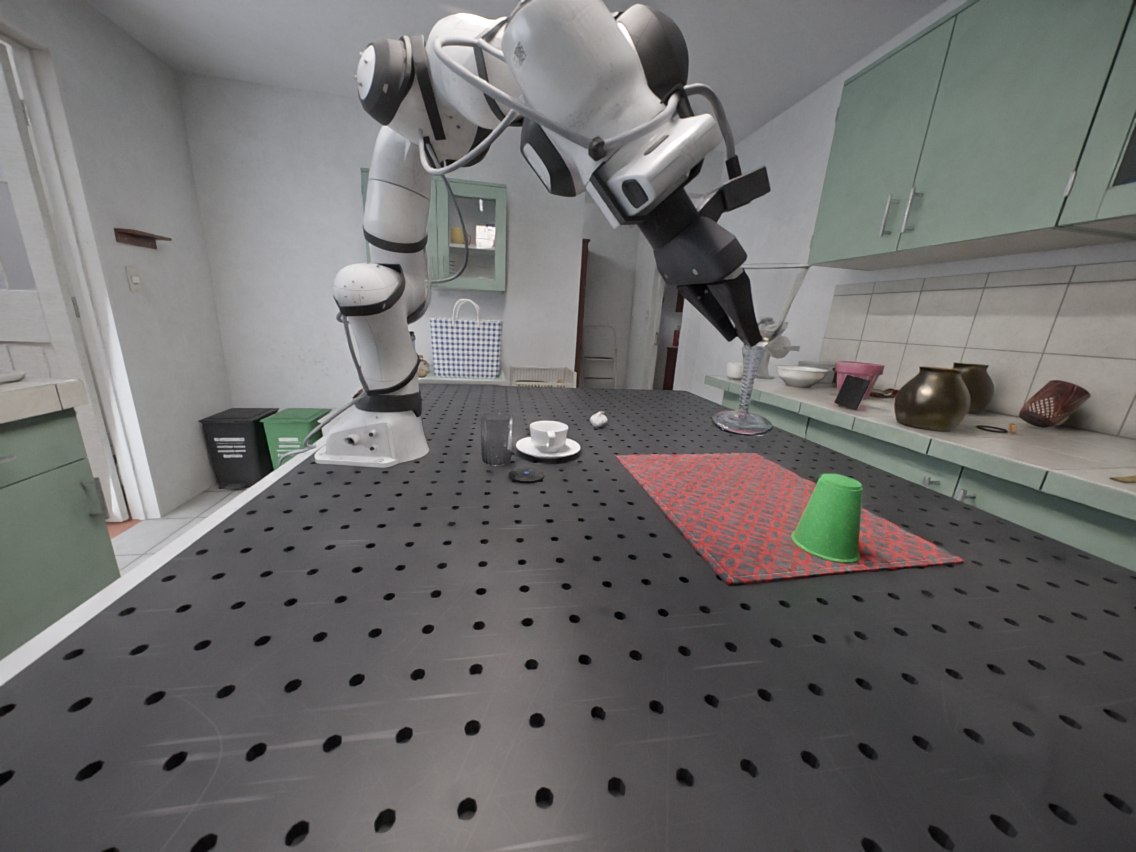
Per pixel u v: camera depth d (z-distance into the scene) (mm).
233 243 2376
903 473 1016
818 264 1612
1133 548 655
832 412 1175
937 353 1439
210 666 336
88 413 1817
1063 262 1132
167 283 2075
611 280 4381
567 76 294
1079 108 889
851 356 1778
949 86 1139
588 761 279
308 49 1886
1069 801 271
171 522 1999
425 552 511
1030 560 577
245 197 2327
